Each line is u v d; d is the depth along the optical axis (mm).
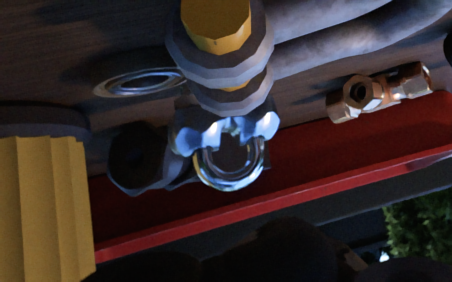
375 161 414
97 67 193
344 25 198
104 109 249
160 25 178
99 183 385
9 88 195
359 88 323
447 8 193
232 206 383
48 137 214
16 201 196
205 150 231
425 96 444
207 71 144
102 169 377
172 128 227
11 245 192
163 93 250
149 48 193
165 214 381
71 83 207
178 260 85
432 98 442
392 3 205
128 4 159
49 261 201
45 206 206
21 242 193
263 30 149
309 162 408
